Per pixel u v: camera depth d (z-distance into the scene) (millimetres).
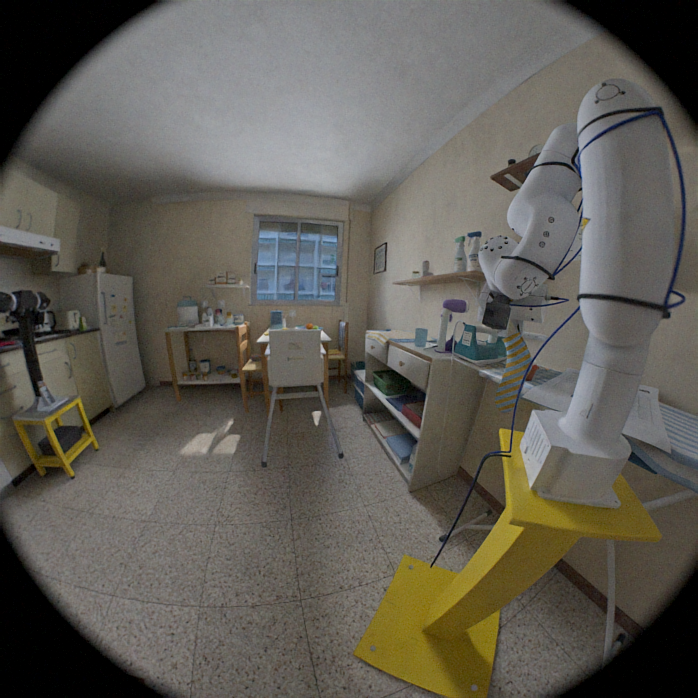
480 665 202
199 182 1532
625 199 73
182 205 1733
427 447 1011
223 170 1435
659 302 72
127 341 1555
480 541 697
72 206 726
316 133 1135
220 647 230
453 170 1084
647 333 87
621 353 142
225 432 1466
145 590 298
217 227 1959
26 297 392
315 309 2579
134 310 1788
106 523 455
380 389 1587
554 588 375
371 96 795
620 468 130
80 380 934
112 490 635
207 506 795
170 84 439
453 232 1193
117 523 488
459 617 275
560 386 458
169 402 1743
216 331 2176
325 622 394
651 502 178
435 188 1289
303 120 989
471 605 255
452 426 1038
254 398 2123
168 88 457
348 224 2461
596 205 97
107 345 1257
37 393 479
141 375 1778
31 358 448
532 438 240
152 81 368
